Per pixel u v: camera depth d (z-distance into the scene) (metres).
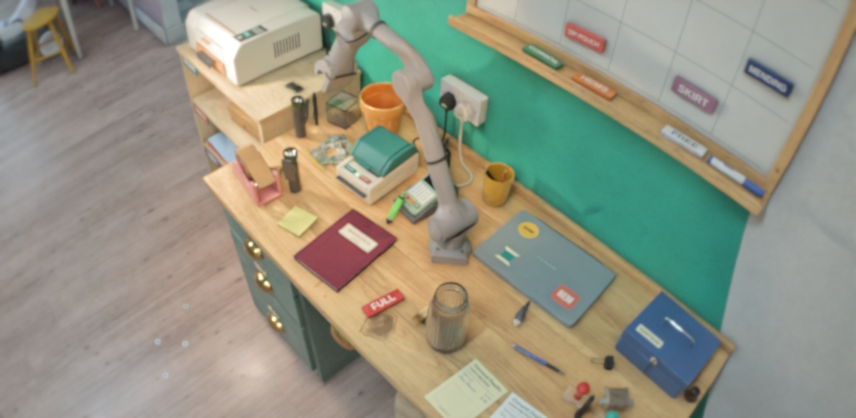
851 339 0.960
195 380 1.920
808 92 0.816
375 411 1.899
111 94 3.063
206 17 1.799
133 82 3.145
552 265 1.402
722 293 1.216
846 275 0.918
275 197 1.524
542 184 1.520
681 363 1.143
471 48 1.445
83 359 1.917
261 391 1.917
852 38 0.704
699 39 0.943
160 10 3.236
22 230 2.322
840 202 0.868
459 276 1.390
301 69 1.849
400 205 1.469
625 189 1.304
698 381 1.207
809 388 1.108
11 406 1.725
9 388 1.774
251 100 1.727
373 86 1.688
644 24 1.019
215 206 2.491
